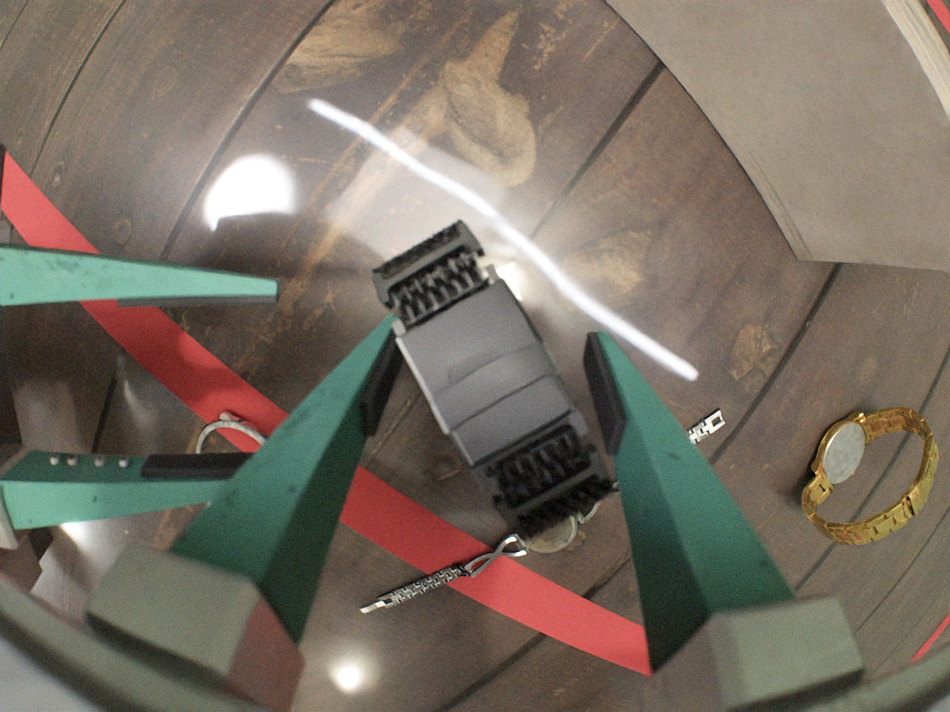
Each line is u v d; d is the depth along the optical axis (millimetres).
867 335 167
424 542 186
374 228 161
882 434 161
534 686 206
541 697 208
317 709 214
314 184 158
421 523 184
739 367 170
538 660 201
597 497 84
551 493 79
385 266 89
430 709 211
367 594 192
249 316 168
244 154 155
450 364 77
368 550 187
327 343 170
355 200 159
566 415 76
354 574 190
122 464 73
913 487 115
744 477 180
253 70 148
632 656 201
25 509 57
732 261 162
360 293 166
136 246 162
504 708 210
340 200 159
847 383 171
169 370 172
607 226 160
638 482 60
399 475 180
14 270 51
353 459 69
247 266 164
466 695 207
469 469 179
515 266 164
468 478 180
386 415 175
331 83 150
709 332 167
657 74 148
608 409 74
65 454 72
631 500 62
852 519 187
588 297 165
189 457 79
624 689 208
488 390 74
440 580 187
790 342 168
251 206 159
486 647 199
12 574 59
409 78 150
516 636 197
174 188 157
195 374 172
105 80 145
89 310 167
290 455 54
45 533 84
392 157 156
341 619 196
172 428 178
